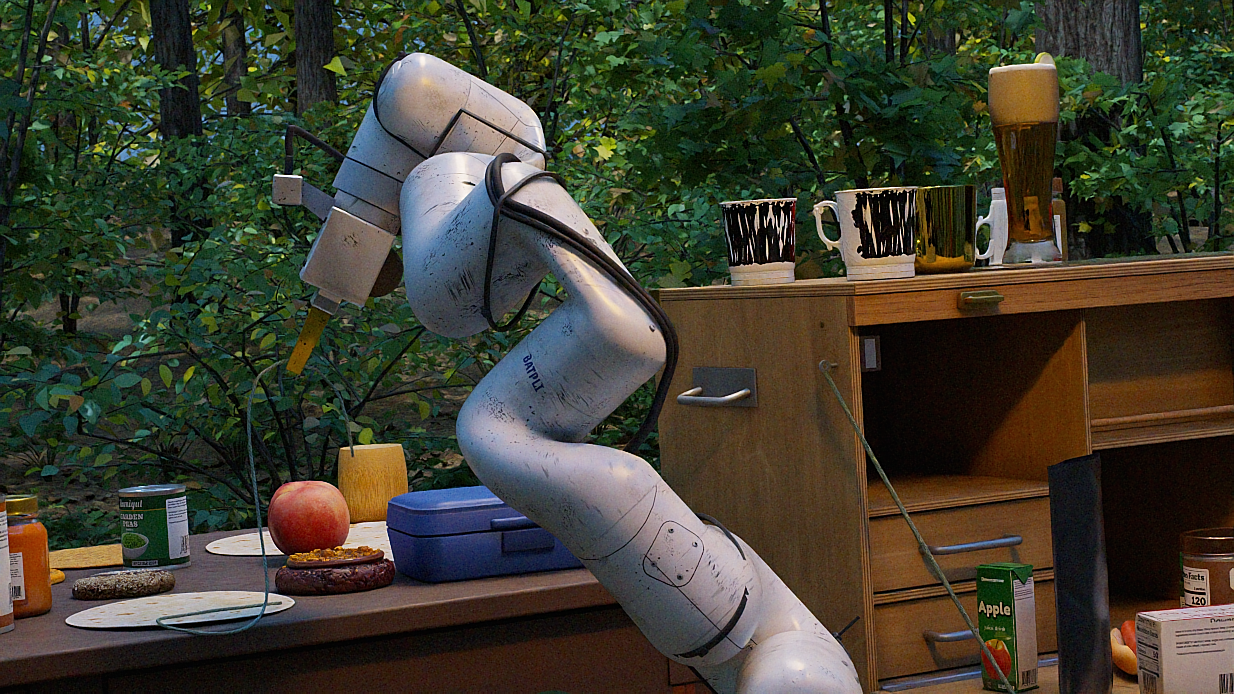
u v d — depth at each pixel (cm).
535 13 4325.0
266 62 2860.9
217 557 246.0
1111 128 1272.5
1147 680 216.0
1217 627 213.2
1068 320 242.3
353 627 199.8
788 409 237.7
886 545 233.5
